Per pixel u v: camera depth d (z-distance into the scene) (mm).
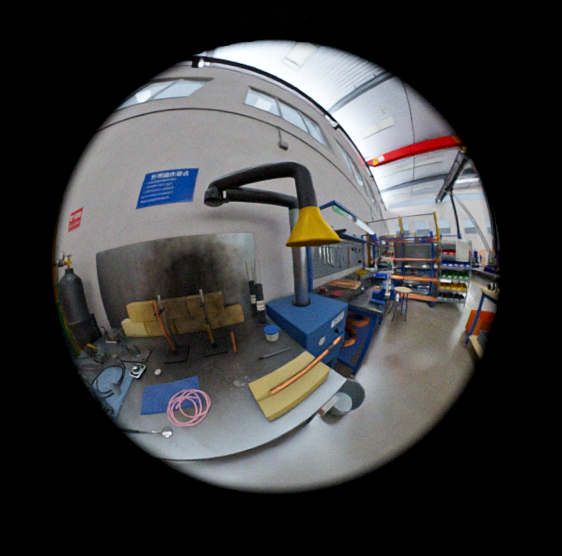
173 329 412
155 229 431
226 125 518
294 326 497
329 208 1371
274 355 368
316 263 1129
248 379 249
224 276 703
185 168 462
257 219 822
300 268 690
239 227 752
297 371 235
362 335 942
